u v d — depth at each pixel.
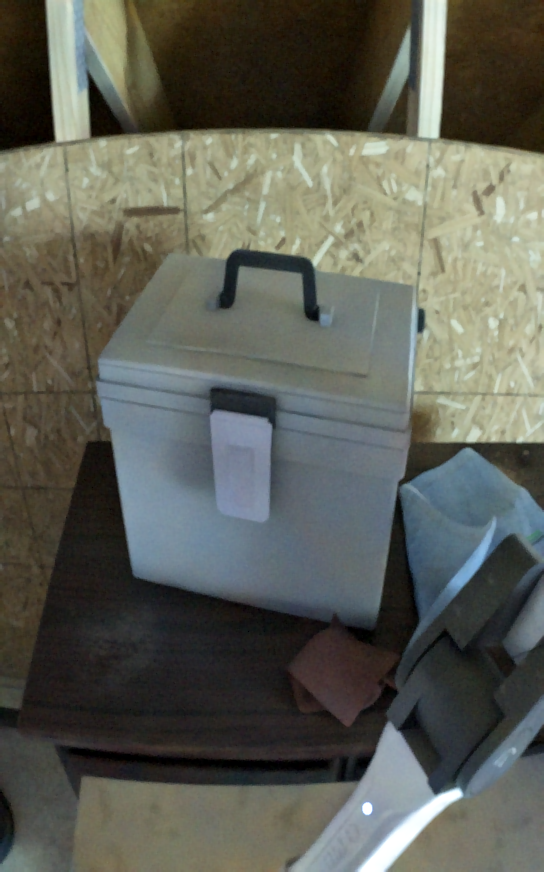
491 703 0.370
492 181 0.996
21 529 1.407
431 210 1.030
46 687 0.774
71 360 1.184
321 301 0.802
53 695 0.766
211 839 0.671
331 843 0.443
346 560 0.788
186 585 0.885
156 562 0.877
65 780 1.510
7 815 1.418
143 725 0.744
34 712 0.746
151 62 1.594
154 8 1.354
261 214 1.042
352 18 1.405
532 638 0.402
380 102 1.309
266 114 2.049
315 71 1.718
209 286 0.830
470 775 0.357
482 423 1.248
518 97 1.725
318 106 1.972
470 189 1.007
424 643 0.410
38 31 1.385
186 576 0.875
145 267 1.090
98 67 1.123
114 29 1.169
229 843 0.667
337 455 0.705
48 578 1.487
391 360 0.718
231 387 0.698
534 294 1.100
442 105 1.879
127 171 1.002
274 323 0.765
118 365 0.722
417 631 0.799
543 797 0.678
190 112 2.019
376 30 1.280
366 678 0.755
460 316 1.130
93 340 1.162
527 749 0.771
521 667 0.364
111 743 0.727
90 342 1.164
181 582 0.884
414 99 0.978
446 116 1.963
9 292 1.109
